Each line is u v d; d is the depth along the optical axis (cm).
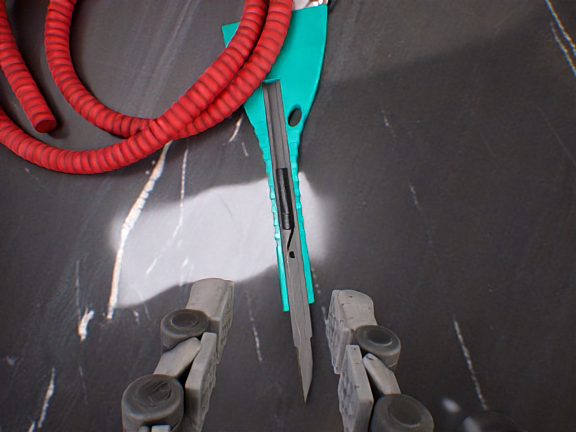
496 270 25.5
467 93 27.2
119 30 29.9
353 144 27.3
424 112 27.2
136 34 29.7
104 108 27.6
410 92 27.5
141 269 27.2
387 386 9.9
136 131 27.1
